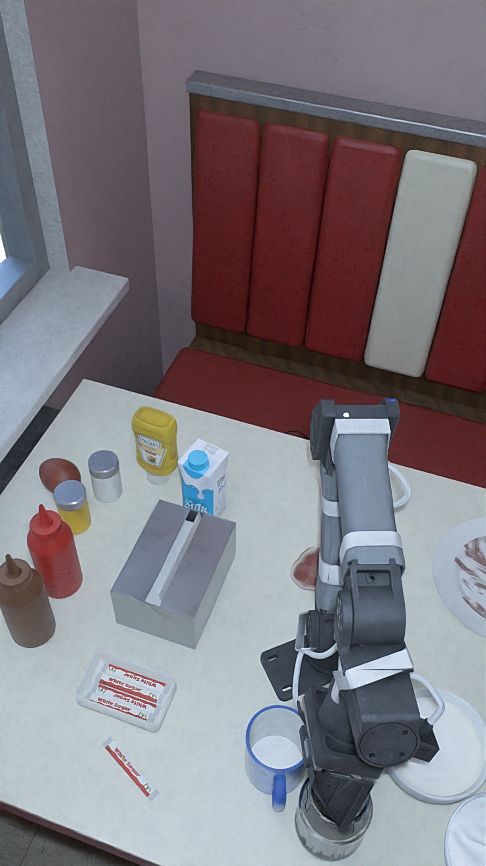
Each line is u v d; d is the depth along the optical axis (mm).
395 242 1657
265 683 1093
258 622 1156
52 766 1009
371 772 810
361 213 1642
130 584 1090
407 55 1480
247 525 1273
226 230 1771
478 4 1381
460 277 1657
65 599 1173
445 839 907
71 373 1747
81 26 1409
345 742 819
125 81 1625
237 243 1782
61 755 1019
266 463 1362
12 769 1006
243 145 1635
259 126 1611
